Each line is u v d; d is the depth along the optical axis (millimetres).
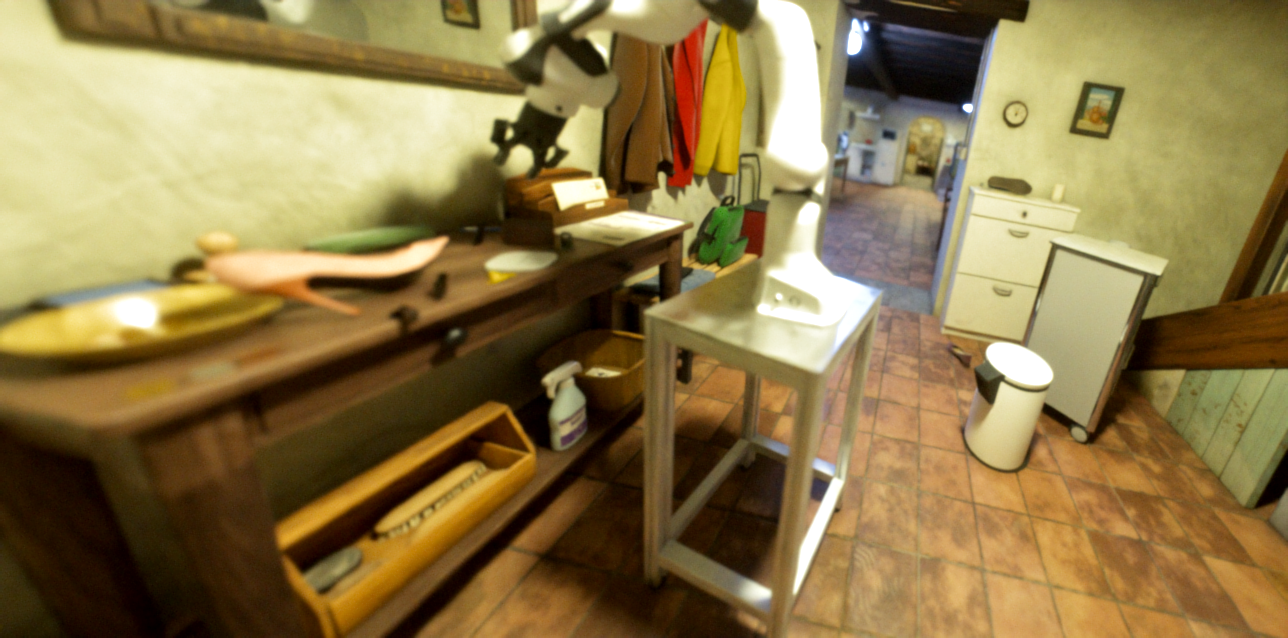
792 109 658
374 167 717
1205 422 1633
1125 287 1432
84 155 465
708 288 809
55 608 481
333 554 674
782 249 735
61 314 404
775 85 654
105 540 490
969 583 998
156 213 517
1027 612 957
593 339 1259
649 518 811
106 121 474
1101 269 1487
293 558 640
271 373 428
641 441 1237
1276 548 1262
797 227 729
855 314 811
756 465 1226
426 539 686
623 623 806
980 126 2210
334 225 680
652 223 1128
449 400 922
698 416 1377
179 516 399
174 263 537
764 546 999
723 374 1619
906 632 875
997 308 2223
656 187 1366
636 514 1020
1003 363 1348
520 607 803
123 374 387
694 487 1119
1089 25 2027
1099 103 2100
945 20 2243
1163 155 2156
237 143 568
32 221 444
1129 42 2030
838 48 2314
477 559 868
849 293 911
